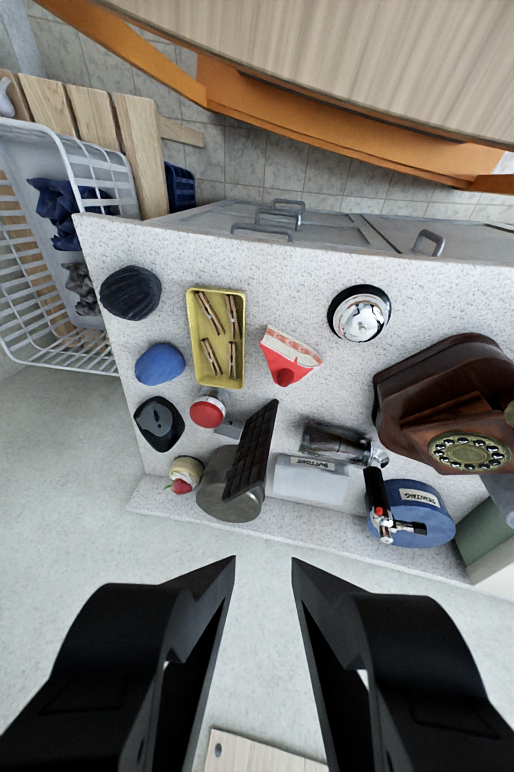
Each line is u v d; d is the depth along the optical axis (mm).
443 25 253
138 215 831
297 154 1028
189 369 506
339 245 530
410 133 852
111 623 60
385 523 454
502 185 759
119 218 398
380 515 458
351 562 636
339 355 441
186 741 75
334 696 84
